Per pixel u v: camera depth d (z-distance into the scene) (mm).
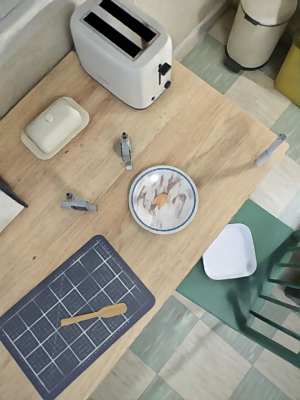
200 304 1173
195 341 1571
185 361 1551
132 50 897
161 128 1015
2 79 957
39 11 884
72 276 914
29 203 962
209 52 1919
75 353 870
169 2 1432
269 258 1209
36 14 883
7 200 884
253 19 1552
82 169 985
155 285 911
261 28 1583
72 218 952
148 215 946
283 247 1218
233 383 1530
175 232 944
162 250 932
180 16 1604
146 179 966
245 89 1866
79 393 851
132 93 940
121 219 952
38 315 891
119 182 977
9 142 1004
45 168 986
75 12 884
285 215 1706
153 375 1537
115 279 912
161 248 934
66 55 1114
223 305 1172
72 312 893
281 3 1537
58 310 894
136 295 903
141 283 910
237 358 1554
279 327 961
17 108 1029
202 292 1182
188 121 1020
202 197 967
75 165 988
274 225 1236
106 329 883
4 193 881
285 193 1732
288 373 1540
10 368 864
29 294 903
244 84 1873
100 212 956
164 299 903
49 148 972
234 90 1865
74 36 909
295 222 1698
